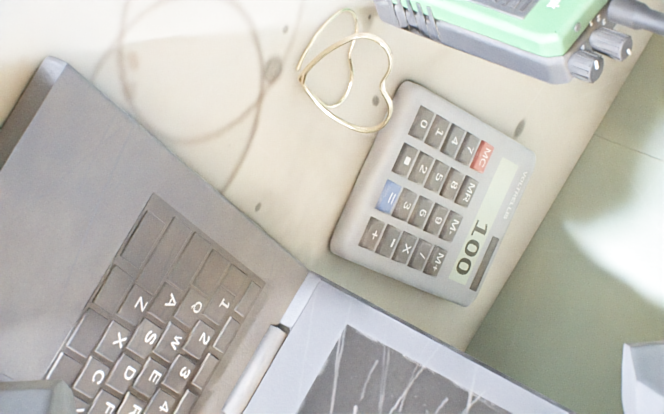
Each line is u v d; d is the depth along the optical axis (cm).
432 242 101.1
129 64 78.9
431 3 87.6
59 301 77.9
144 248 80.9
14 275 75.1
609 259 111.2
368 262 97.2
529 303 112.1
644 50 116.7
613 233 111.8
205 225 84.0
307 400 90.1
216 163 86.1
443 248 102.2
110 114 76.2
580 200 113.8
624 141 114.4
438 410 88.9
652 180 112.4
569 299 111.1
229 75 84.5
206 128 84.6
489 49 87.3
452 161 99.9
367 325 90.6
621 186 113.1
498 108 104.8
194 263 84.1
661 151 113.0
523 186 106.3
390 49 86.7
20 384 10.2
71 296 78.4
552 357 109.8
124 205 79.0
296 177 91.6
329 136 92.6
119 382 82.9
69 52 75.7
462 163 100.6
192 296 84.9
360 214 95.2
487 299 112.0
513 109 106.2
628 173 113.3
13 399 10.0
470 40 87.7
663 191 111.7
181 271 83.6
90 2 75.6
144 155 78.9
